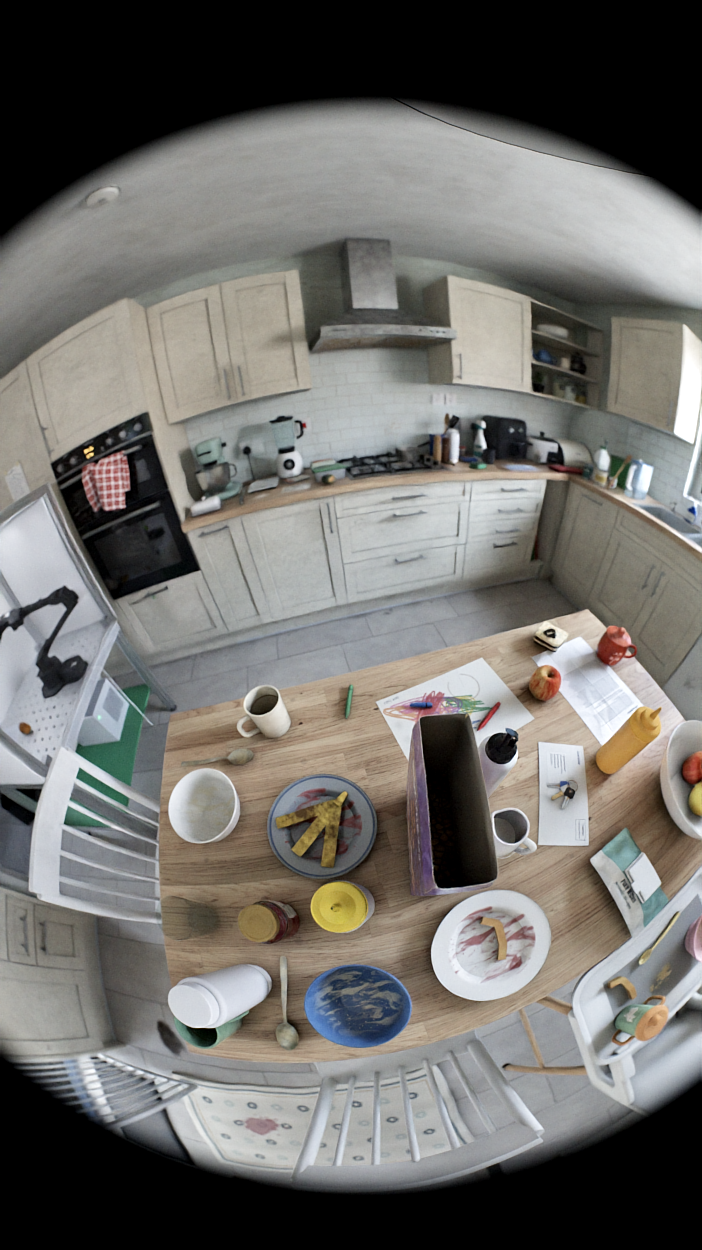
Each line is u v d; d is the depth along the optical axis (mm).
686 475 1085
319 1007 247
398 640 1904
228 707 710
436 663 762
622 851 351
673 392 742
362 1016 244
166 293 730
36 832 324
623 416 1234
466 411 1735
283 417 1422
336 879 433
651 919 244
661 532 1083
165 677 1826
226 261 671
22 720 741
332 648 1898
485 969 287
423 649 1833
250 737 648
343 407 1586
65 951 408
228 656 1921
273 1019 237
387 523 1651
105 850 990
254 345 999
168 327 771
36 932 343
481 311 1014
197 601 1651
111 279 382
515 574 2230
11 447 639
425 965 312
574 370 1368
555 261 579
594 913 310
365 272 838
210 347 935
